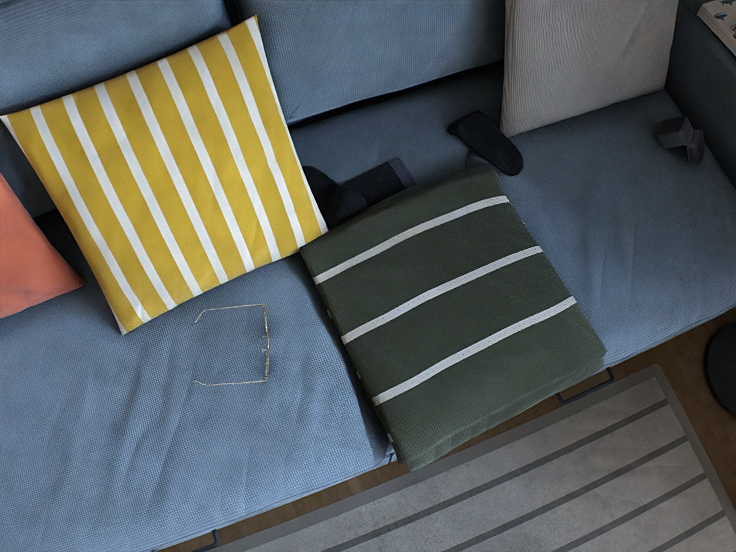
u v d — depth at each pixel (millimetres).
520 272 1037
